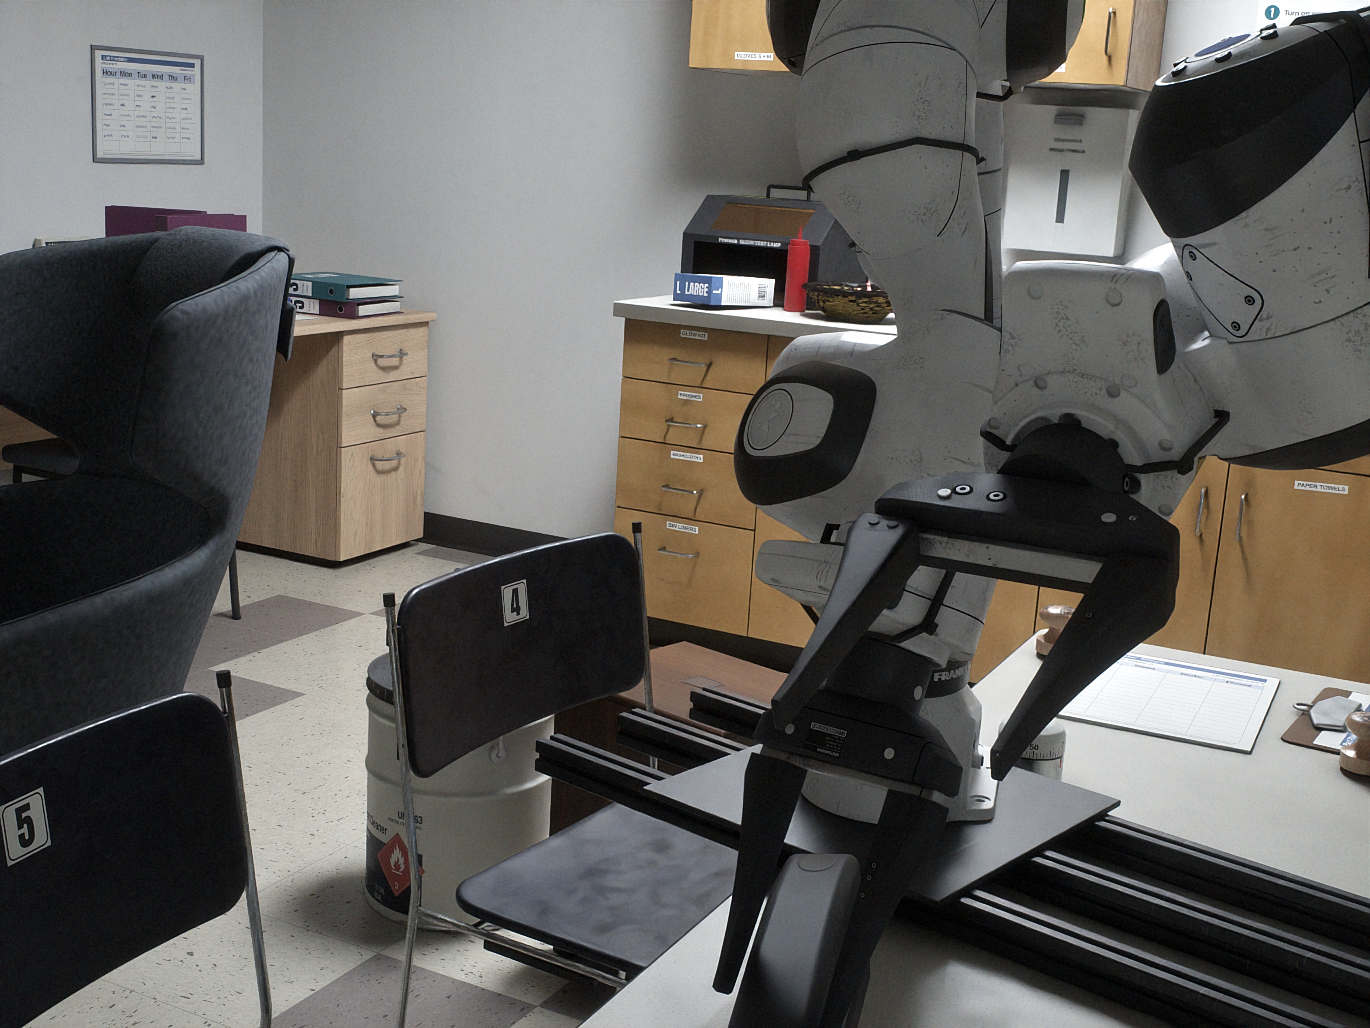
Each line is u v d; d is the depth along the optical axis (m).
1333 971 1.198
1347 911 1.297
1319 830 1.525
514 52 4.972
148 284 2.928
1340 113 0.674
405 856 2.819
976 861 1.324
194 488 2.539
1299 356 0.708
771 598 4.207
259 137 5.448
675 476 4.276
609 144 4.876
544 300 5.067
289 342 2.753
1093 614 0.613
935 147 1.018
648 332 4.242
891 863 0.835
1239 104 0.675
